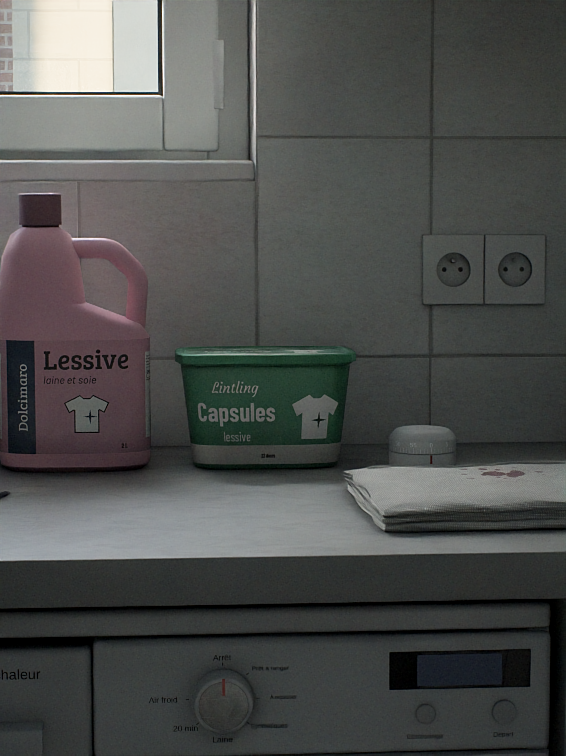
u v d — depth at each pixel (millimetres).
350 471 1625
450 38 1932
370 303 1955
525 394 1979
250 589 1334
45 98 2018
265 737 1391
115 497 1605
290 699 1389
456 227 1954
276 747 1392
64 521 1482
